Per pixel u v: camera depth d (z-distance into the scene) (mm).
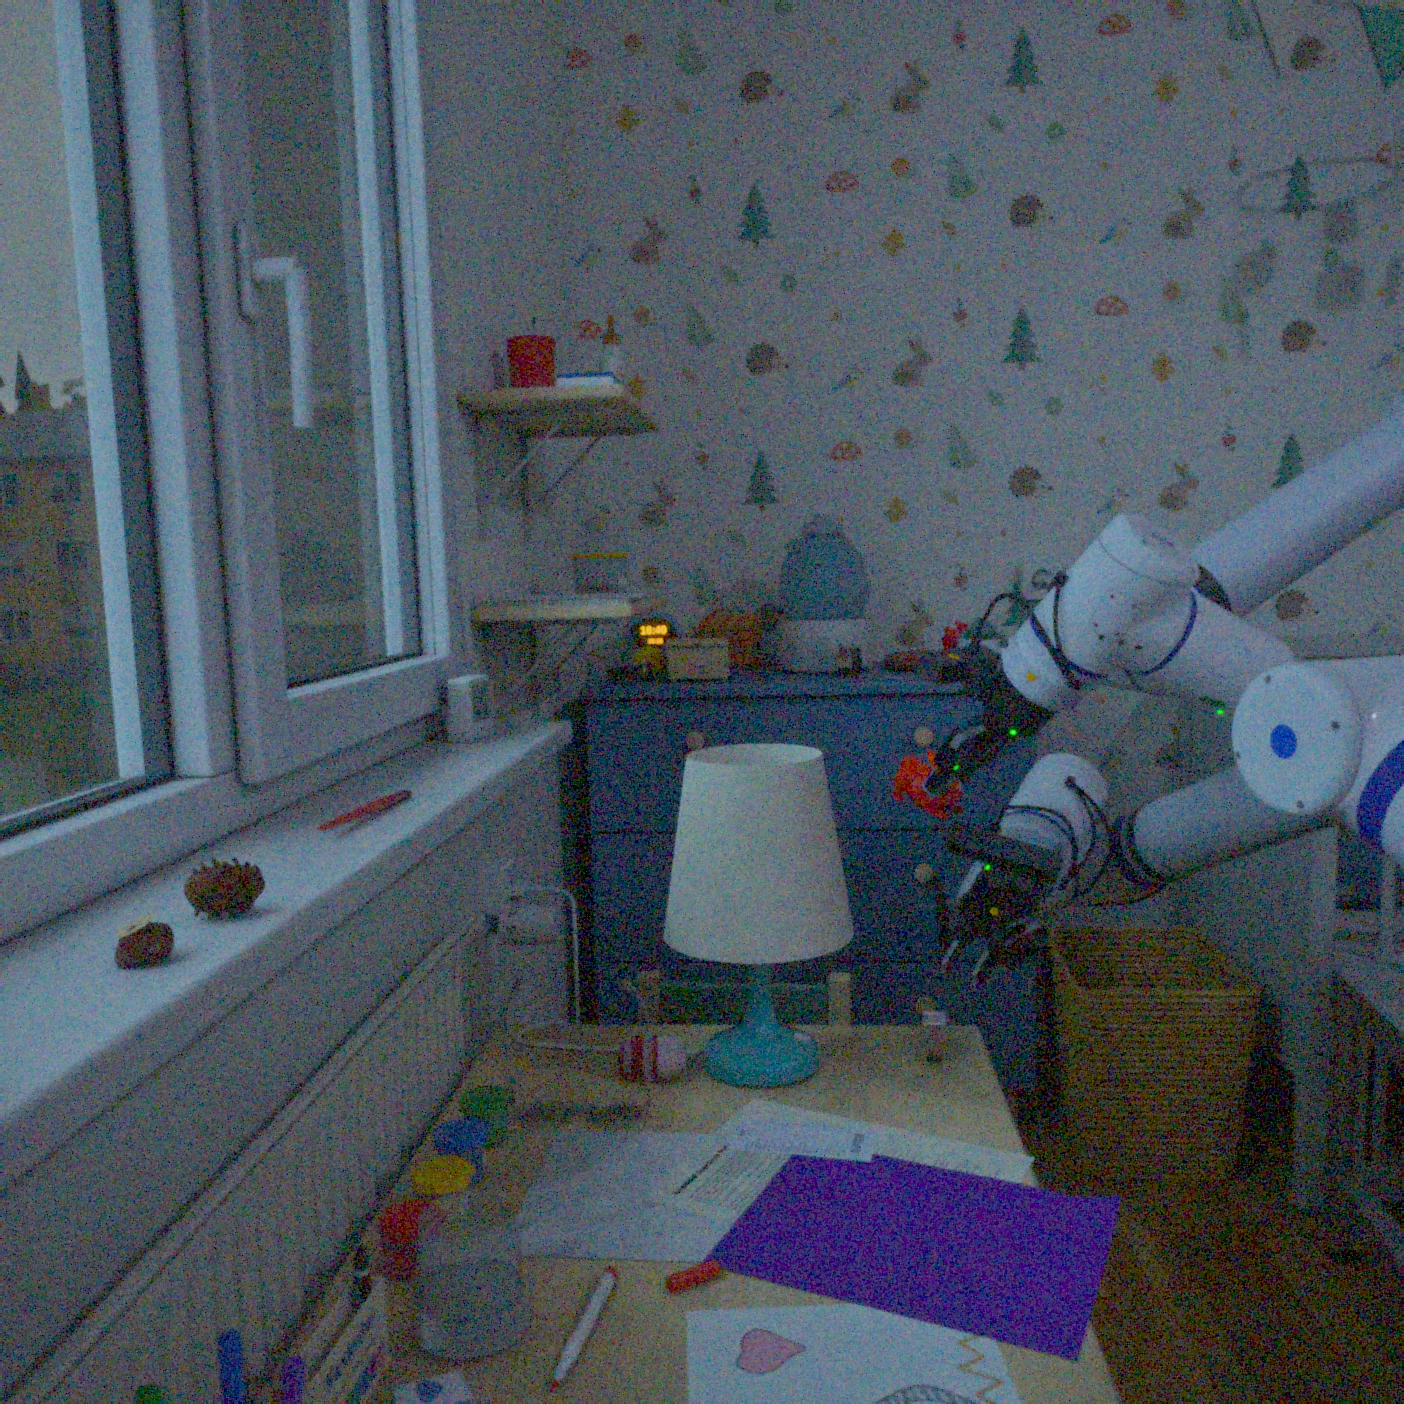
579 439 2521
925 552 2510
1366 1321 1659
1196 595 1206
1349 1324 1653
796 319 2475
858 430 2492
